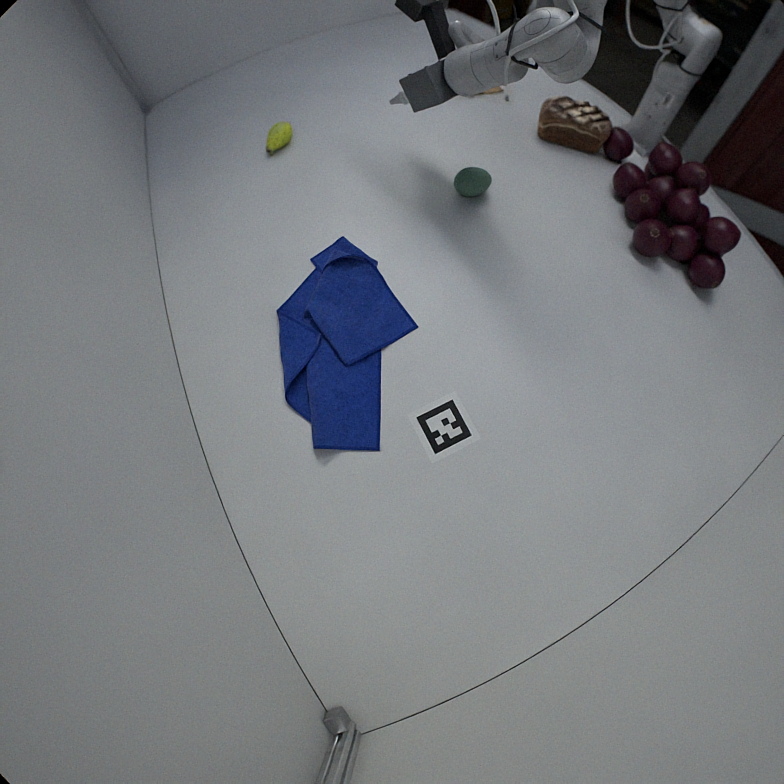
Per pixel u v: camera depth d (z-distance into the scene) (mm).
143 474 335
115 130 565
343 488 472
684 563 372
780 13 403
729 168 1071
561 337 513
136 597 236
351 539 453
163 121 790
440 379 506
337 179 631
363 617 423
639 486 445
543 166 619
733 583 269
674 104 490
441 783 233
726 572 294
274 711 299
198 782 158
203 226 625
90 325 337
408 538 450
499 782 207
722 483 432
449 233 576
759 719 118
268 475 482
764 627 188
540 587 419
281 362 528
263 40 838
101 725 130
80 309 325
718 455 444
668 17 331
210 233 617
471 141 647
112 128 550
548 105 566
